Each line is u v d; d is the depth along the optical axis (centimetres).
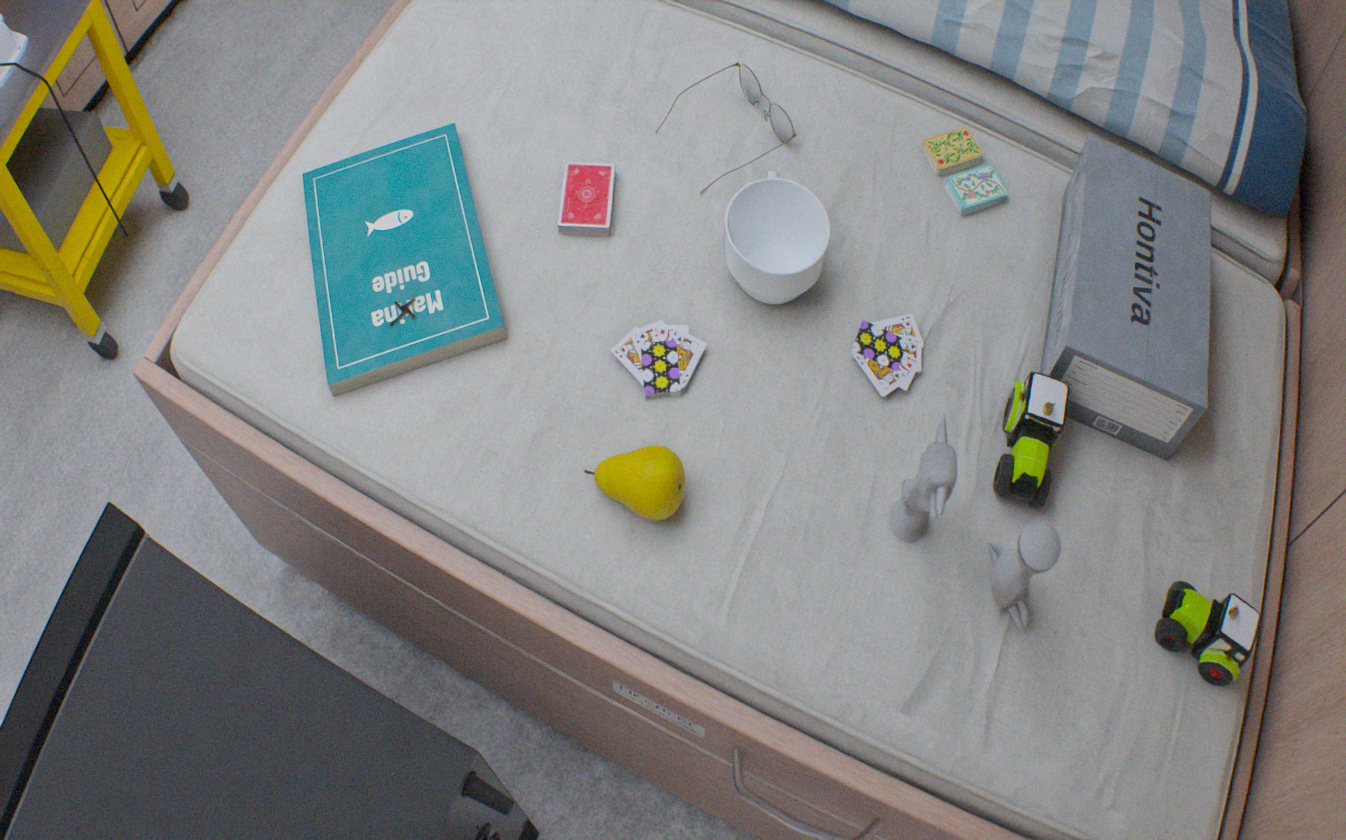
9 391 179.1
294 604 160.1
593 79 127.2
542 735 150.9
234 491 131.8
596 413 105.7
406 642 157.4
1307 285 117.1
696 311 111.2
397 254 112.3
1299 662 88.6
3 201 139.2
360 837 87.2
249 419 109.8
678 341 108.3
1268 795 84.4
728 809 128.9
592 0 134.3
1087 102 119.4
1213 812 84.9
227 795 88.5
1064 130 124.5
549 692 123.7
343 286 110.5
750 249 113.9
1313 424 104.0
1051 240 115.7
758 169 120.2
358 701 93.1
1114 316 97.6
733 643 94.9
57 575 161.4
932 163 120.1
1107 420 101.8
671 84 126.7
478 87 127.0
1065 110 125.7
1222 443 103.1
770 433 104.5
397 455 103.8
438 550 102.3
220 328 111.2
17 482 169.8
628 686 100.9
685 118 124.0
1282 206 113.1
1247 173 112.8
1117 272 100.2
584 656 100.0
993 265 113.9
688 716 98.7
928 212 117.3
